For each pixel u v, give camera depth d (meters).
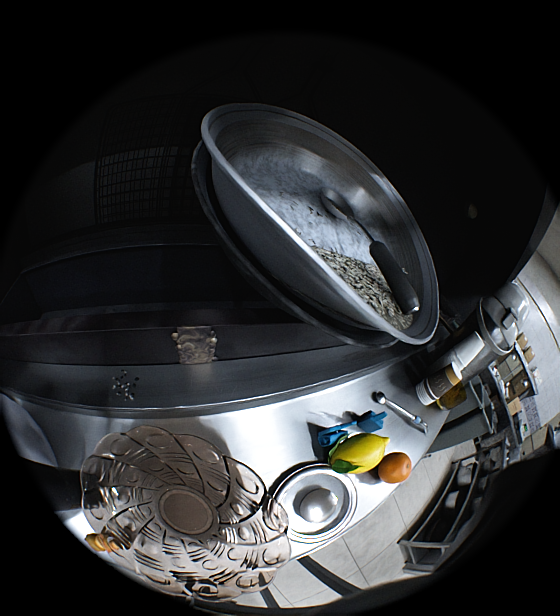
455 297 0.940
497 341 0.227
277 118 0.119
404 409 0.298
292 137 0.167
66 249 0.119
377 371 0.347
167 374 0.178
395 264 0.169
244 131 0.113
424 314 0.173
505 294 0.202
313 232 0.212
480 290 0.723
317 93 0.113
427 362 0.466
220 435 0.178
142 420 0.144
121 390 0.135
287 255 0.086
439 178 0.305
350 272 0.180
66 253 0.122
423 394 0.328
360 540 0.464
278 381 0.231
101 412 0.105
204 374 0.199
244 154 0.148
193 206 0.271
